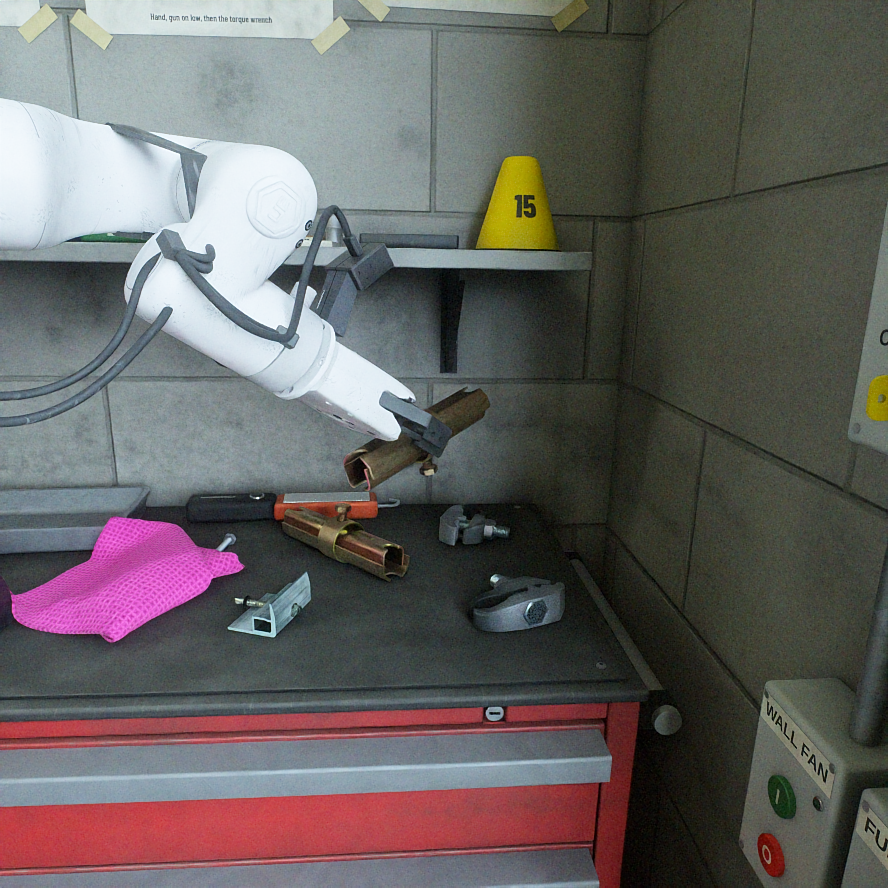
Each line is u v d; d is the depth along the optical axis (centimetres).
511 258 71.0
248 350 48.8
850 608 47.3
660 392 81.1
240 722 52.9
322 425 94.3
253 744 53.0
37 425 91.1
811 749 42.2
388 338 91.9
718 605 66.6
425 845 57.2
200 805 54.4
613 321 93.8
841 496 48.3
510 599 62.3
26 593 66.4
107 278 87.0
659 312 81.3
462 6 82.2
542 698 53.4
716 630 67.0
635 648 70.9
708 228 68.6
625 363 93.3
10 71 80.1
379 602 66.9
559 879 55.5
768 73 57.4
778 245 56.1
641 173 87.0
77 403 42.7
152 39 80.5
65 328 88.2
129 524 76.6
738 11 62.3
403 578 72.2
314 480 96.2
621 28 84.3
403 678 54.6
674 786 76.9
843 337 48.0
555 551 80.9
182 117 82.9
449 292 87.2
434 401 94.7
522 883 55.1
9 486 92.9
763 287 58.4
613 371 95.6
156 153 48.9
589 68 85.2
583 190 89.0
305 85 83.1
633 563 90.2
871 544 45.2
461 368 93.8
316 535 76.8
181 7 79.8
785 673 55.2
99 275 86.9
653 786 83.2
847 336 47.6
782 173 55.5
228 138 84.0
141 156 48.2
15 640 58.8
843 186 47.9
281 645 59.0
